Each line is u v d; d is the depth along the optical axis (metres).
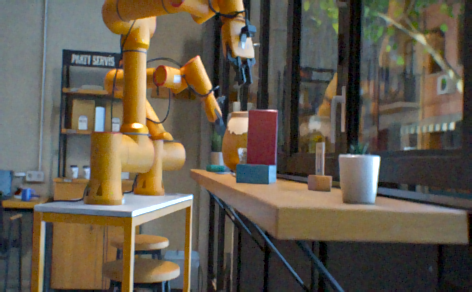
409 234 0.798
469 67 0.838
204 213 5.268
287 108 2.073
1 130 5.250
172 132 5.491
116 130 5.198
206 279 5.255
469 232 0.812
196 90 2.472
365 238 0.788
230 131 2.170
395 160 1.093
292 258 1.977
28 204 4.697
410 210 0.801
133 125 1.988
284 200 0.884
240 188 1.214
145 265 2.167
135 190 2.435
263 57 2.662
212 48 5.320
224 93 4.337
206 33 5.315
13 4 5.296
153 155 2.044
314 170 1.674
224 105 4.316
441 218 0.806
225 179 1.762
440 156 0.920
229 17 1.682
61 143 5.051
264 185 1.435
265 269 2.429
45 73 5.324
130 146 1.949
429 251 0.926
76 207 1.739
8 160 5.253
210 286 4.902
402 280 1.078
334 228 0.781
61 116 5.044
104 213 1.716
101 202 1.842
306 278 1.780
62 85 5.052
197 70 2.442
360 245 1.310
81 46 5.381
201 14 1.759
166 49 5.503
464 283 0.829
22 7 5.308
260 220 0.892
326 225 0.779
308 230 0.775
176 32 5.522
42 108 5.294
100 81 5.399
